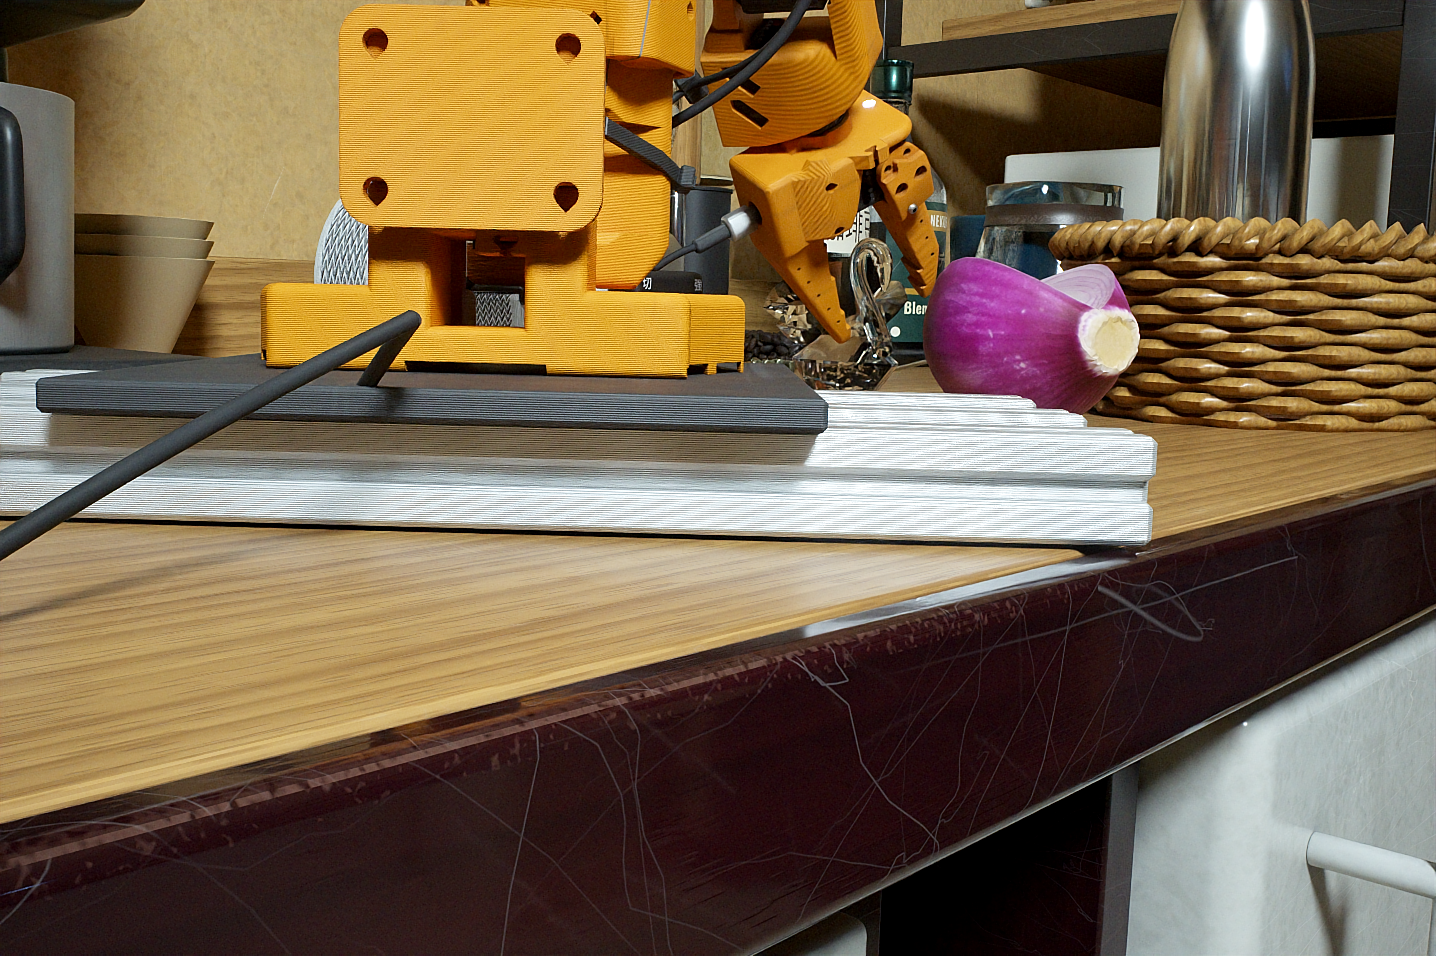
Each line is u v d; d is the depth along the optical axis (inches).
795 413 9.39
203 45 28.76
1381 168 37.58
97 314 24.27
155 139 28.22
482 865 5.50
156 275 24.32
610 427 9.43
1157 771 14.60
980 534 9.92
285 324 11.10
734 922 6.74
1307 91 29.72
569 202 10.99
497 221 10.67
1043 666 8.81
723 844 6.61
